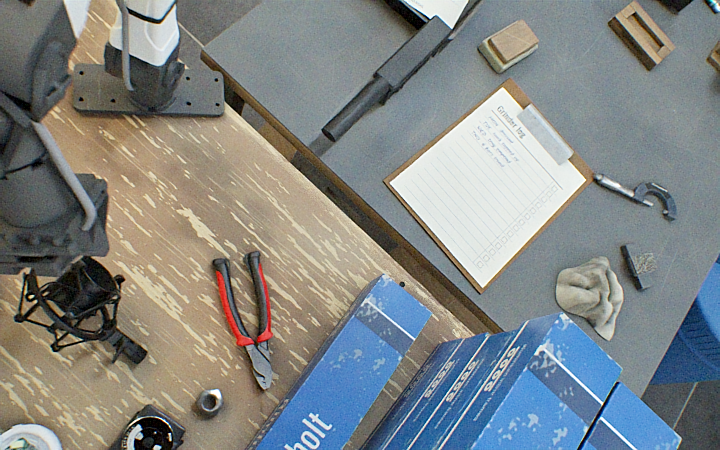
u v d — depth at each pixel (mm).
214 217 842
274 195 876
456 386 688
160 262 803
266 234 856
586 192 1027
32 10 390
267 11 949
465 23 1005
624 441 587
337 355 759
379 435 780
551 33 1109
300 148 917
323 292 856
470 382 663
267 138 1479
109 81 843
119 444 714
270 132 1486
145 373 759
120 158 828
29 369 724
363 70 969
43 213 486
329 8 985
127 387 749
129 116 848
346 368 758
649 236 1039
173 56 751
